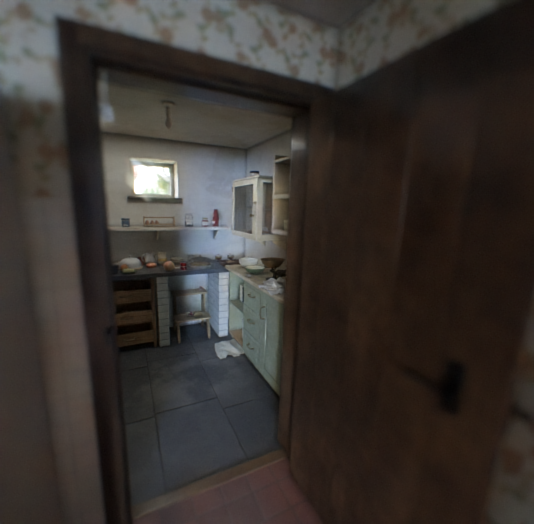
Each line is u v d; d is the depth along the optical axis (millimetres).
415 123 807
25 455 801
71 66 877
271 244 3068
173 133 2840
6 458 685
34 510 832
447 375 767
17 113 852
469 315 710
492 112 638
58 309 999
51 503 993
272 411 2122
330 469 1276
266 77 1149
